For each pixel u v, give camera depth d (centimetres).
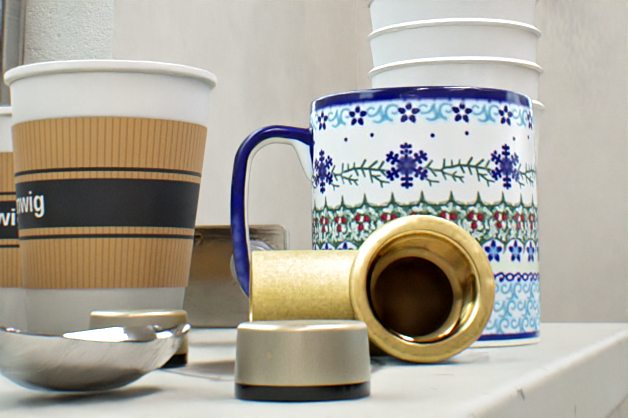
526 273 46.9
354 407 25.1
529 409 31.6
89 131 49.8
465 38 60.3
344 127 47.4
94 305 49.1
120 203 49.6
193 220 52.6
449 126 46.3
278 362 26.4
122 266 49.4
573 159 182.6
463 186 45.9
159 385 30.8
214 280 65.9
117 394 28.5
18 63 122.0
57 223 49.6
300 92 169.4
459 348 36.8
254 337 26.9
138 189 49.9
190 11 137.0
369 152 46.6
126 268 49.4
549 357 39.5
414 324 41.2
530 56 62.3
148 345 27.5
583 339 50.1
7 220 62.7
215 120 141.1
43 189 50.1
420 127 46.2
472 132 46.4
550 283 180.0
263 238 66.2
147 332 31.4
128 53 122.1
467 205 45.8
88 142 49.7
